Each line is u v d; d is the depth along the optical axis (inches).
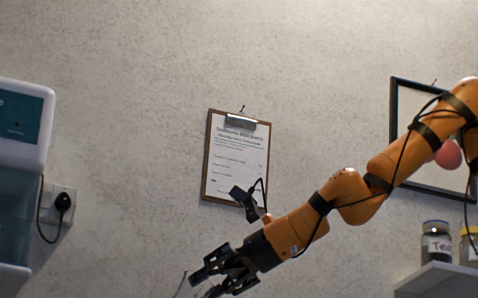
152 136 116.77
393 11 133.63
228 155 118.66
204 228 114.94
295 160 121.54
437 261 113.44
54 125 113.50
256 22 126.41
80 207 111.22
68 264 108.67
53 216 108.41
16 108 103.36
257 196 118.04
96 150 114.05
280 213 118.54
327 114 125.11
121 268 110.34
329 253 118.77
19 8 116.99
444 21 135.71
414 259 122.04
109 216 111.91
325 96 125.90
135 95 117.85
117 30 119.98
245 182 118.16
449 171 127.50
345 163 123.55
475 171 89.62
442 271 113.92
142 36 120.75
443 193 125.78
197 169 117.13
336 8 130.93
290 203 119.39
